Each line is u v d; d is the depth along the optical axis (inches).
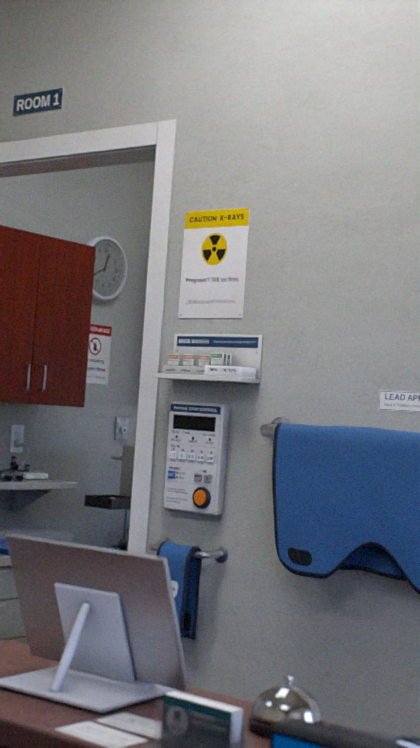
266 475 105.45
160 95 116.68
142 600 53.01
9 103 130.69
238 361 108.02
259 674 104.40
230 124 110.88
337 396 101.39
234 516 107.35
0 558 156.57
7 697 52.68
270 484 105.11
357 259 101.11
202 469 108.34
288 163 106.37
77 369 178.05
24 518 186.33
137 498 114.25
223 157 111.12
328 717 99.70
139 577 52.63
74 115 124.11
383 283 99.34
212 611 108.14
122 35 120.54
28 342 169.64
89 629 55.27
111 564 53.37
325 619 100.56
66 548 54.72
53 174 188.89
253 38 109.89
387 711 96.27
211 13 113.31
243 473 107.06
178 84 115.30
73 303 176.86
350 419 100.41
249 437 106.92
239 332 108.48
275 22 108.42
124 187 202.79
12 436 183.35
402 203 98.75
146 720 50.27
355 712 98.11
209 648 108.06
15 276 167.15
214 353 107.11
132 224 204.81
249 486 106.53
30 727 48.37
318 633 100.90
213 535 108.69
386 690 96.46
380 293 99.45
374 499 93.43
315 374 102.95
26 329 169.23
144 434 114.27
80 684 54.63
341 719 98.90
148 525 113.42
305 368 103.65
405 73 99.45
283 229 106.20
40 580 56.50
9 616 158.90
